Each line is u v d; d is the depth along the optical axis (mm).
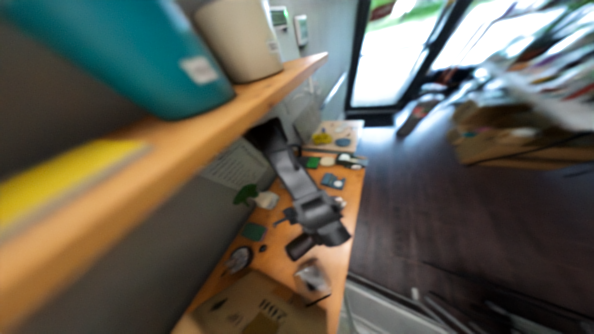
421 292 803
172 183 85
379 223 1113
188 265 363
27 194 76
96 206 65
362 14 1376
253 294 294
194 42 112
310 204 183
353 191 528
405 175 1371
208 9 141
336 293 338
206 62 121
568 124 708
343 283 348
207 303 236
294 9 476
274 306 278
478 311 715
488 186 1133
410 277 857
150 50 92
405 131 1735
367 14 1388
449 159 1392
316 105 983
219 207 407
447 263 865
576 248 795
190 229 340
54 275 55
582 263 752
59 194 70
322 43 781
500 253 847
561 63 1084
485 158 1189
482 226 958
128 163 90
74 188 73
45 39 79
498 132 1155
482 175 1207
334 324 304
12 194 81
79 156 107
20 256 52
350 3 1073
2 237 59
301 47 586
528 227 903
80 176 78
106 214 63
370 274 907
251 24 158
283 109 588
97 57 87
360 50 1675
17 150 140
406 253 943
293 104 647
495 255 845
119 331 261
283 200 568
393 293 777
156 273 294
